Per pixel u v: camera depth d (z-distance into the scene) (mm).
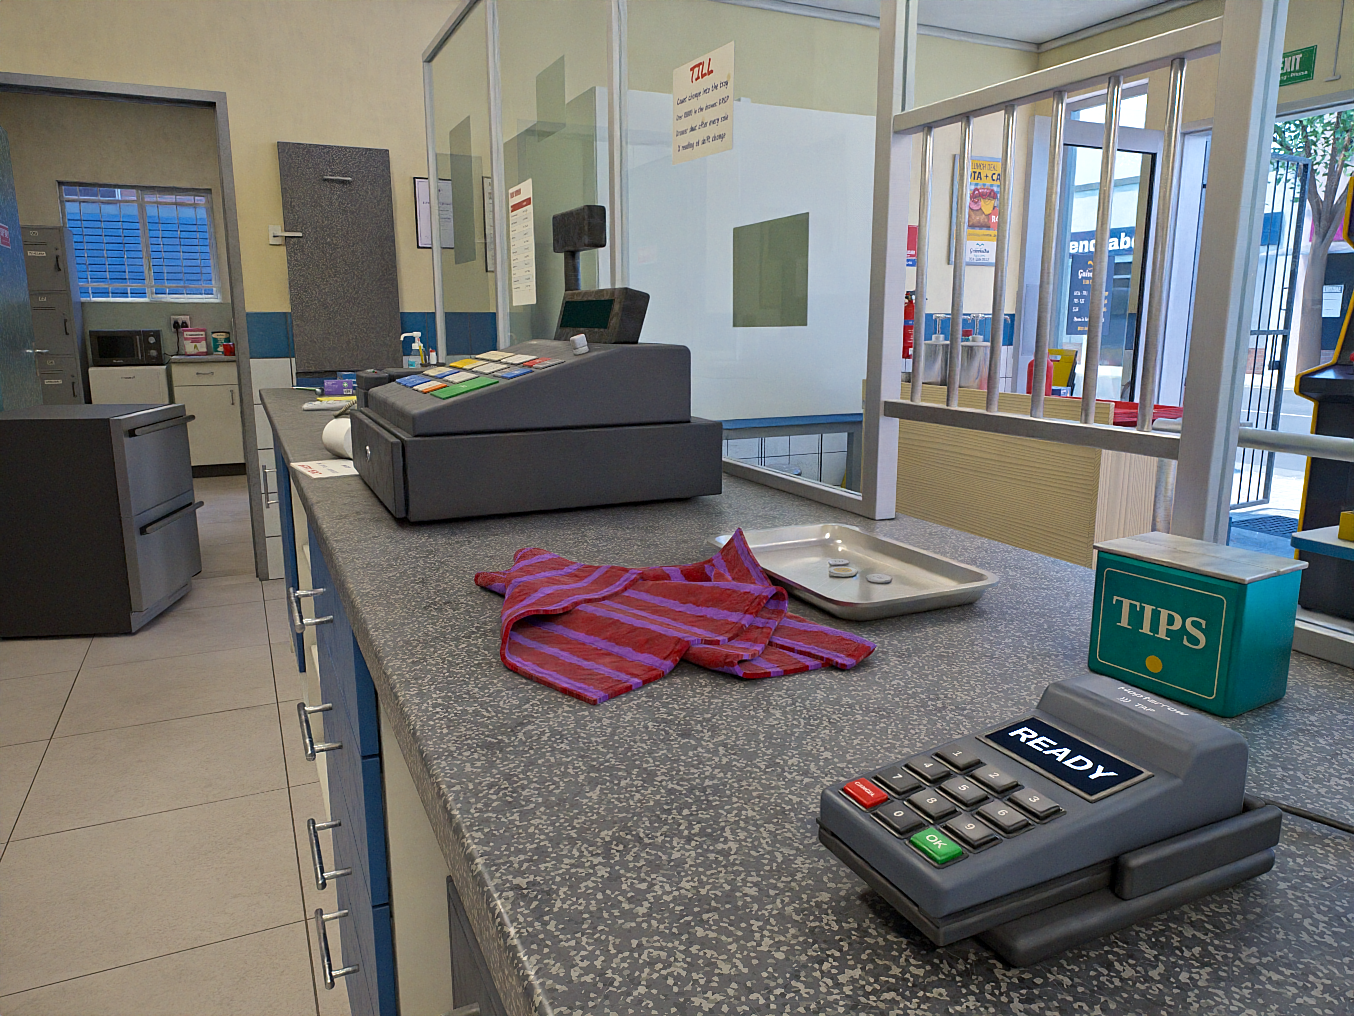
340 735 1193
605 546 1001
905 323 5480
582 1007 333
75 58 3683
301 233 4062
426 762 520
